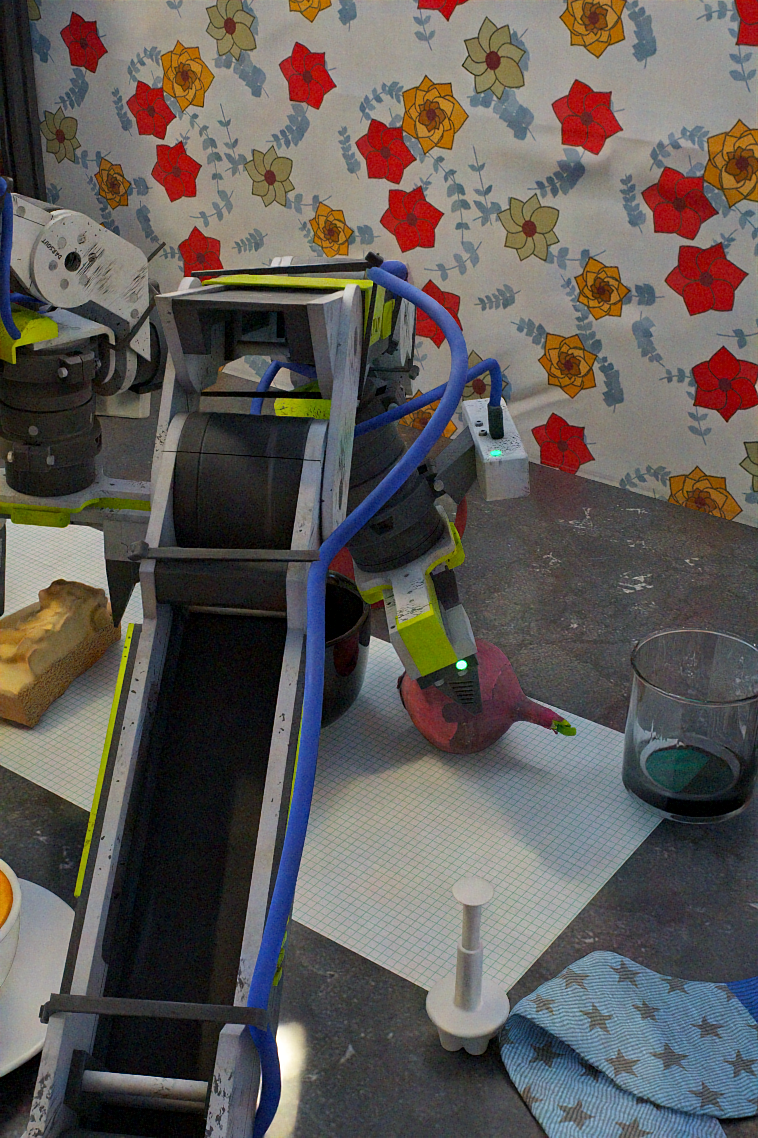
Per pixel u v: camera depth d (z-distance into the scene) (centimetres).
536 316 123.4
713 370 115.5
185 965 49.8
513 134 118.0
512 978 74.5
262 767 53.0
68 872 81.4
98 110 144.3
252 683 54.7
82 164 148.5
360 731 93.3
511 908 79.0
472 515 120.2
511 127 117.9
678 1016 71.8
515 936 77.2
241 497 53.6
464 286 126.5
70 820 85.4
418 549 83.1
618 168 113.7
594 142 114.1
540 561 113.4
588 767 90.2
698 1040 70.5
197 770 53.1
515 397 127.8
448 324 53.9
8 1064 66.9
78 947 47.1
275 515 53.6
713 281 112.7
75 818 85.5
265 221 137.0
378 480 80.8
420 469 84.3
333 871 81.6
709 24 105.2
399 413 74.9
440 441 133.2
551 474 127.2
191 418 55.2
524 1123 66.6
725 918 78.5
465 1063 69.6
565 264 119.8
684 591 109.4
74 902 79.3
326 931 77.4
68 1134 44.3
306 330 52.8
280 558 51.0
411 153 124.5
